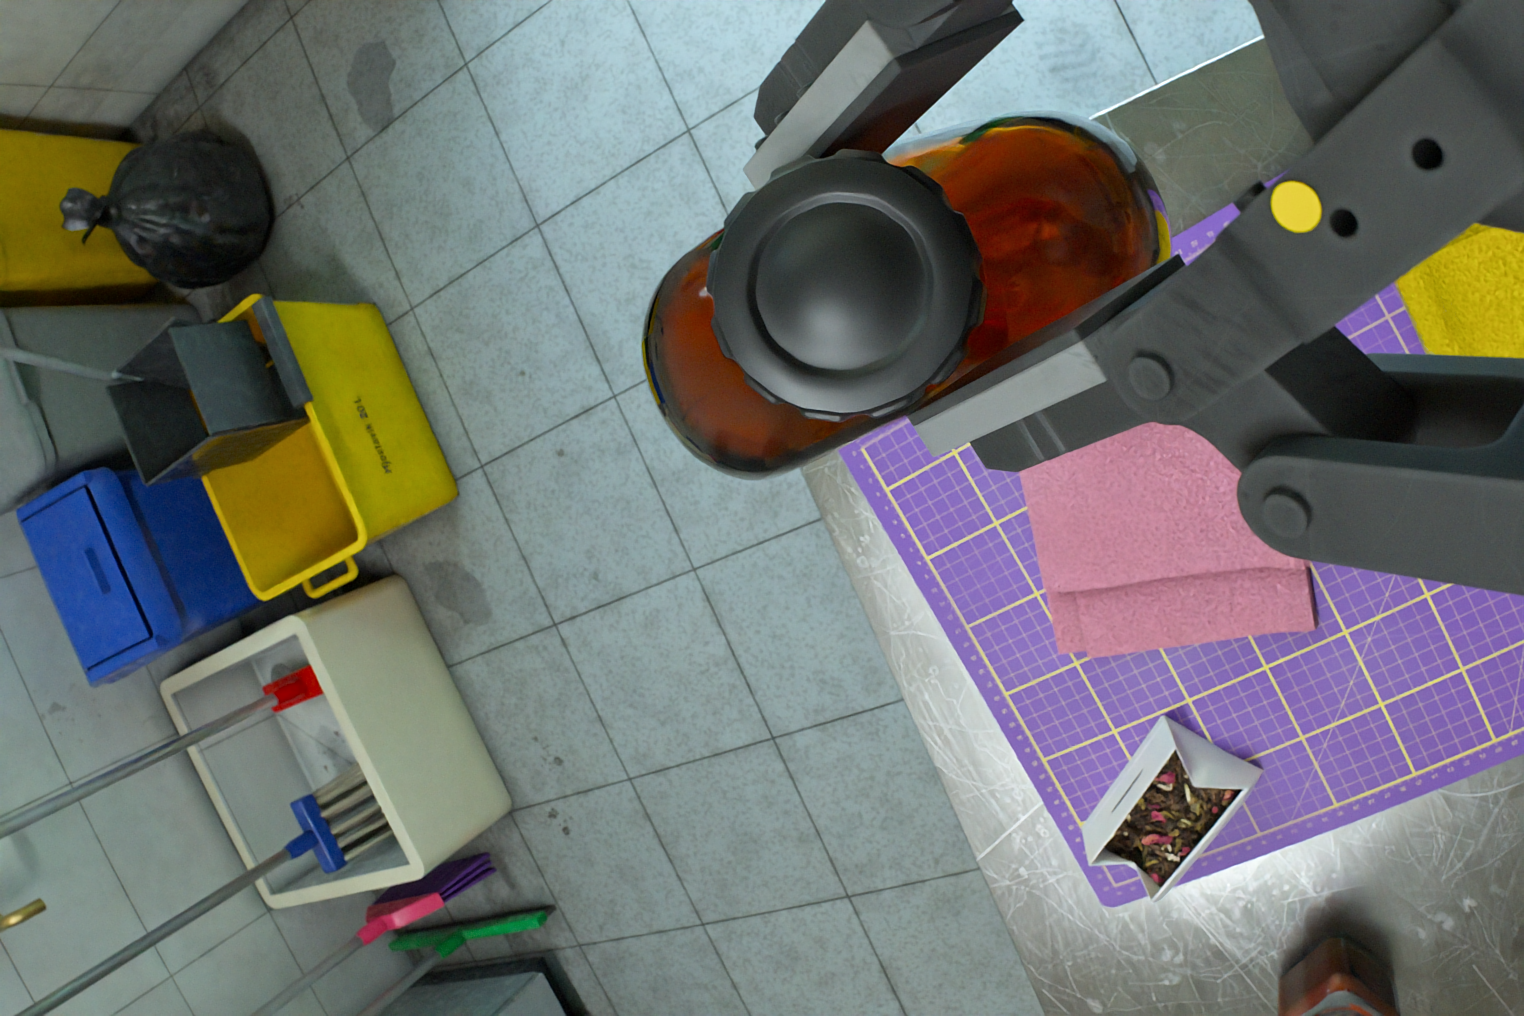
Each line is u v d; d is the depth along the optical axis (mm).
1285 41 78
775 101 133
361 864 1887
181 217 1681
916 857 1641
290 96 1787
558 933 1994
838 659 1614
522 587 1822
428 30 1643
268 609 2109
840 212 119
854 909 1710
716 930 1835
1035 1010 1622
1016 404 125
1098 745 647
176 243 1694
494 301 1710
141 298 2066
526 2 1562
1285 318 86
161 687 1915
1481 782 560
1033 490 618
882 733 1614
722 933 1831
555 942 2004
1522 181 64
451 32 1627
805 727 1664
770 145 132
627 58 1520
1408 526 91
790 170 120
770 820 1733
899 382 120
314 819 1834
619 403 1660
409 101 1687
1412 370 103
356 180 1768
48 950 1572
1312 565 573
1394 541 93
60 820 1680
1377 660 569
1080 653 639
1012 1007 1637
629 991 1958
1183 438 573
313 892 1869
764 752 1705
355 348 1714
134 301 2078
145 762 1607
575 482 1727
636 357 1630
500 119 1628
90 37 1631
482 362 1747
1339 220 78
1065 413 125
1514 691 540
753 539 1623
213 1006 1787
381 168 1741
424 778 1793
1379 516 93
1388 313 527
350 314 1732
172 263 1730
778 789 1712
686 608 1699
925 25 108
